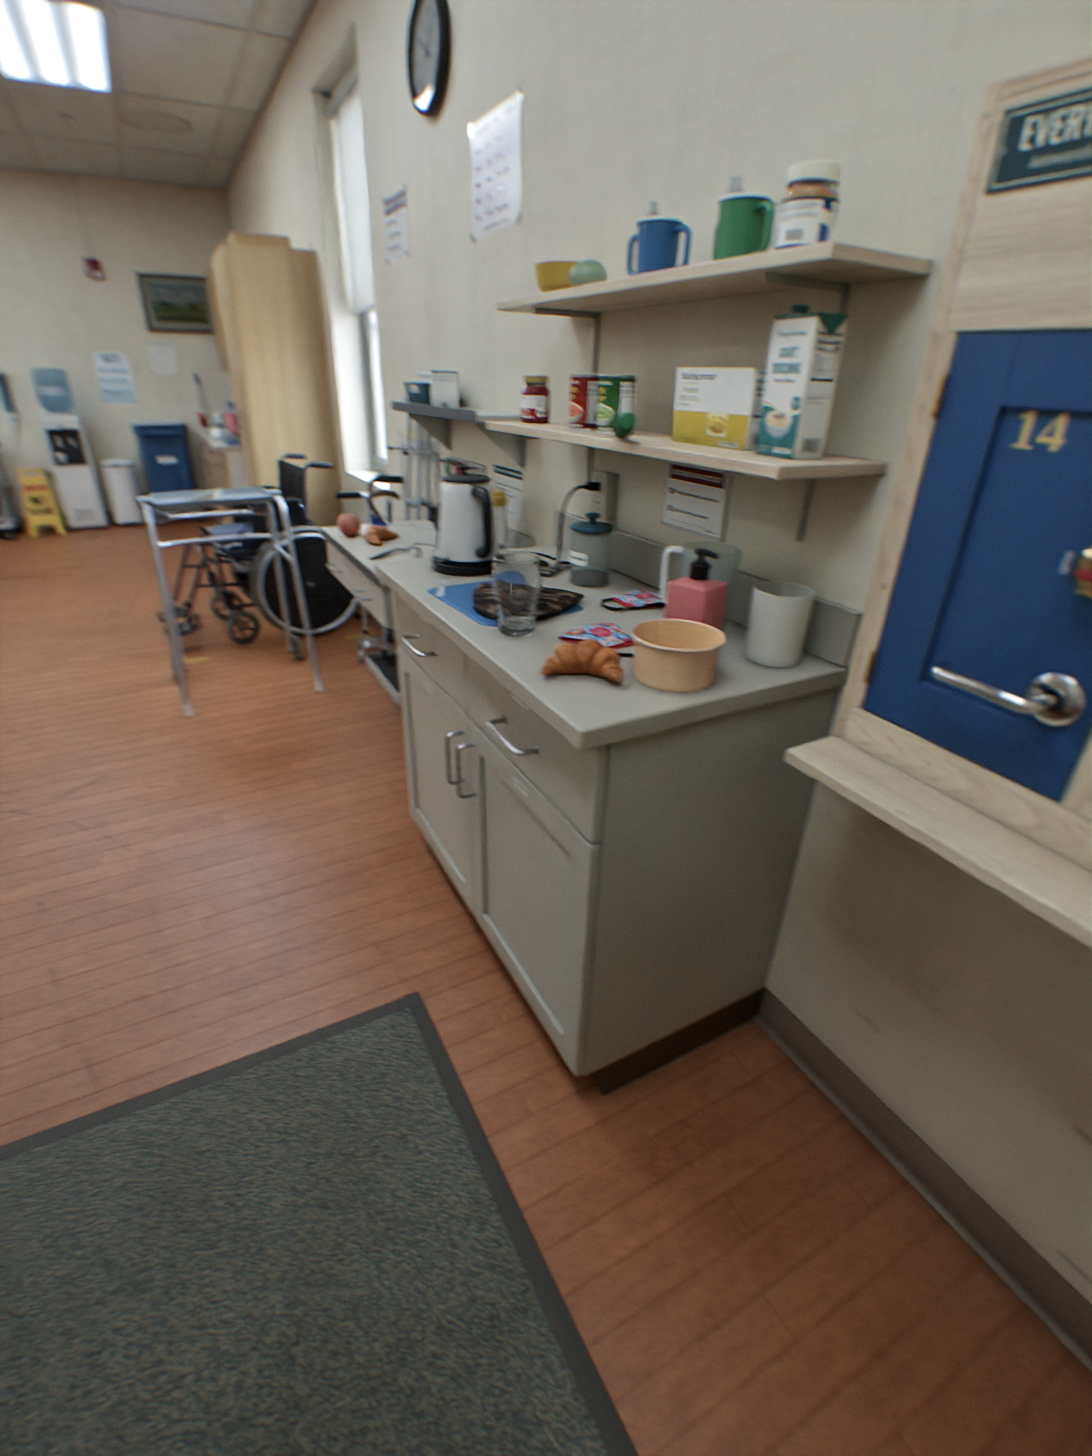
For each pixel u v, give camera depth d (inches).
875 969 49.24
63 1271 42.80
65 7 113.98
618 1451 36.11
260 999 63.02
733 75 44.01
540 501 79.30
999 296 28.92
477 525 63.10
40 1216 45.65
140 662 135.08
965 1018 43.37
